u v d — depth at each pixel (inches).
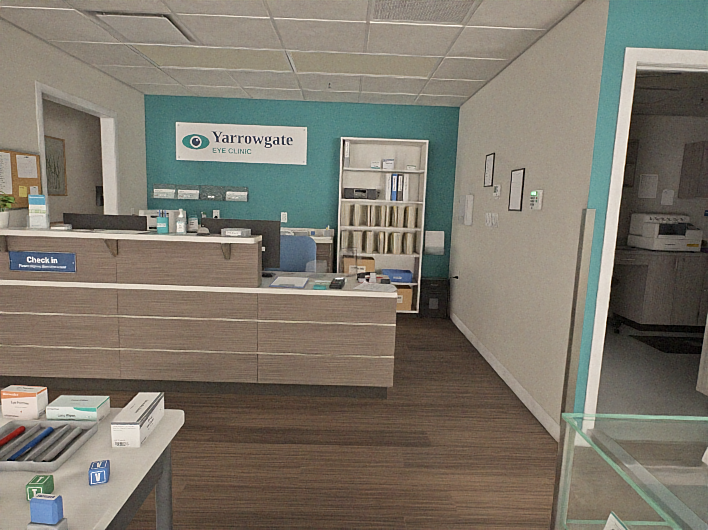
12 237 110.65
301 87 179.30
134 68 160.00
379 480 83.94
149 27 120.00
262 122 202.58
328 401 116.23
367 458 91.01
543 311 110.29
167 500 44.74
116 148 177.23
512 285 131.33
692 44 87.56
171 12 110.31
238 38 126.07
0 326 113.76
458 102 194.61
